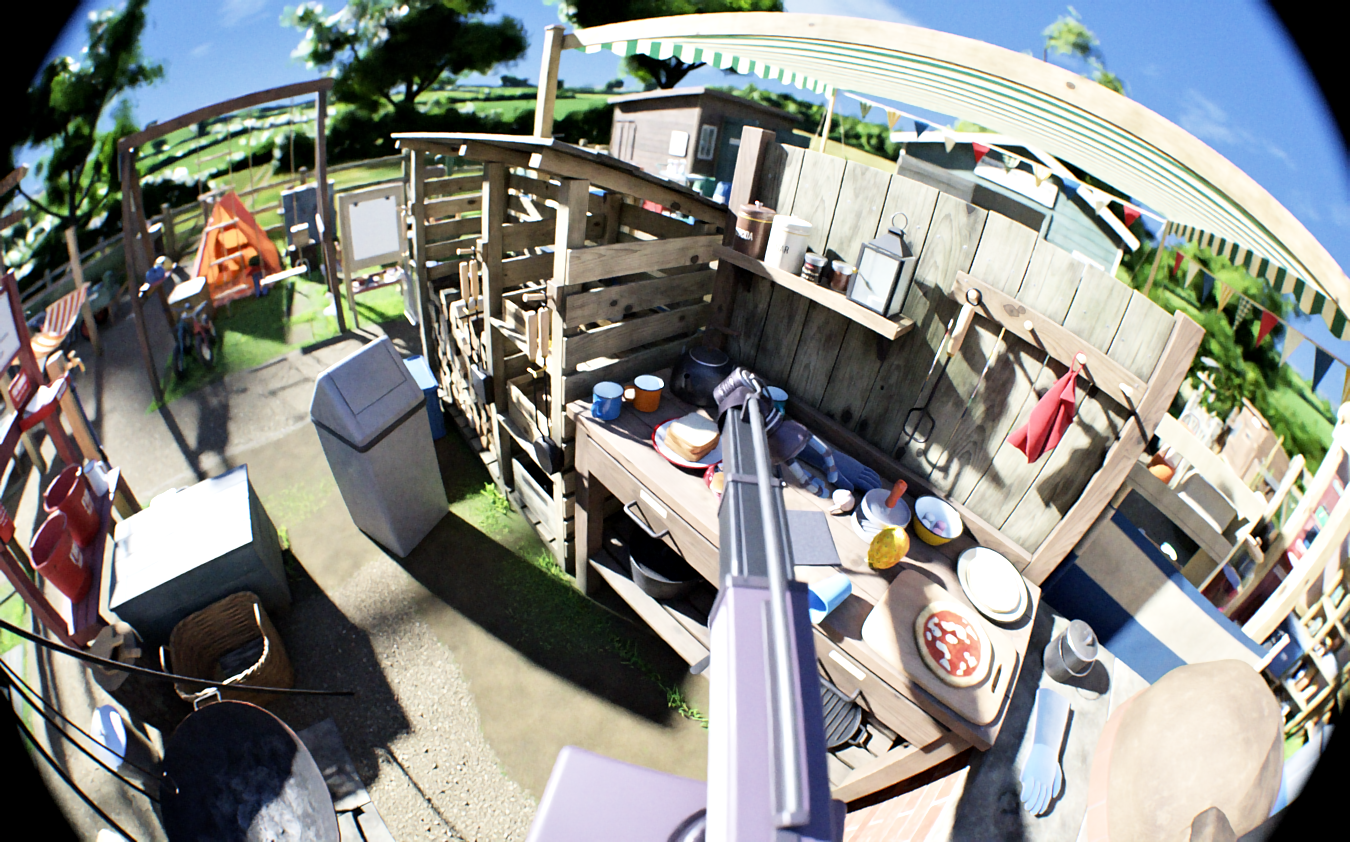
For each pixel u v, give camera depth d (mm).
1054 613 908
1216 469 567
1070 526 801
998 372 890
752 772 300
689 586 1439
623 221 1678
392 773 973
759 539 528
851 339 1160
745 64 2477
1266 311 655
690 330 1537
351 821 775
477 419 2154
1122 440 663
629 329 1328
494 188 1264
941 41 835
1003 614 809
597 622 1637
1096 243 3373
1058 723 608
